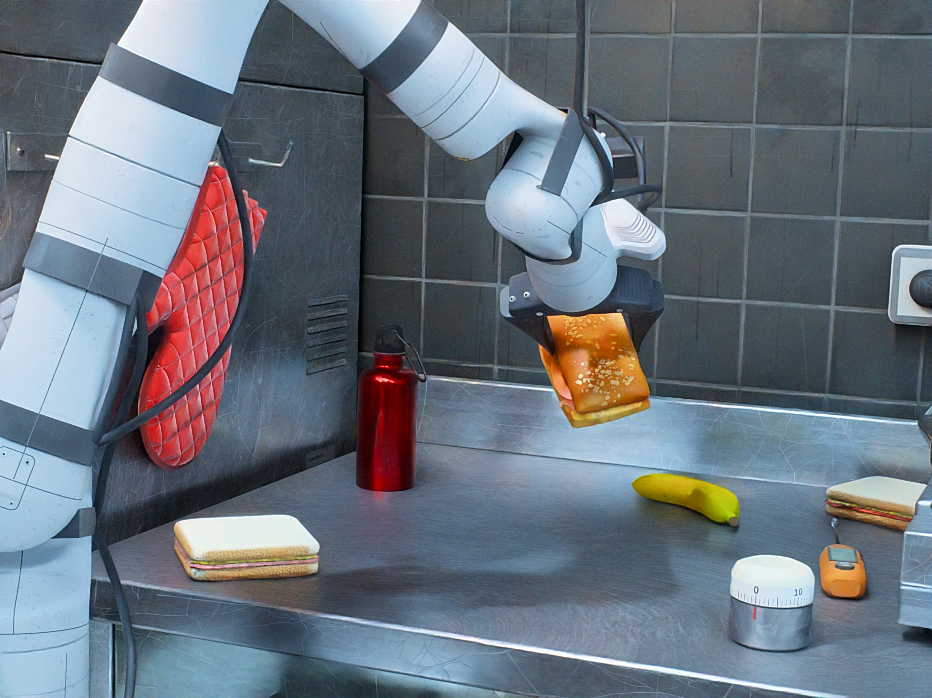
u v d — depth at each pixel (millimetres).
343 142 1797
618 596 1240
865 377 1682
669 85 1731
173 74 943
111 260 952
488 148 1074
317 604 1189
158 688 1270
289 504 1523
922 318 1621
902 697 1023
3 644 984
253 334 1632
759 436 1710
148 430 1413
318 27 1050
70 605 1009
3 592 1003
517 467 1746
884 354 1671
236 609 1196
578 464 1775
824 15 1657
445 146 1081
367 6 1035
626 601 1227
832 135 1668
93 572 1256
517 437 1822
